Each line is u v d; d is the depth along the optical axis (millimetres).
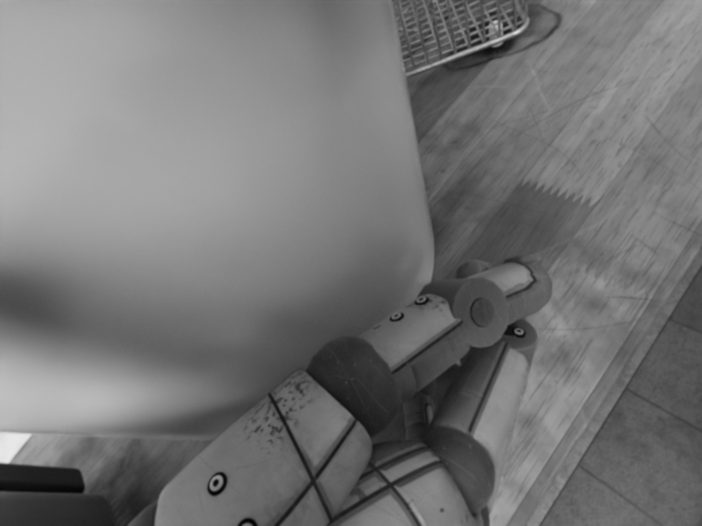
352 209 104
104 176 55
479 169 242
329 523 64
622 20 261
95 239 59
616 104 227
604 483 755
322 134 83
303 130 78
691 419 752
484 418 83
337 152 90
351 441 69
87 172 53
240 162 69
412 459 73
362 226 112
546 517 761
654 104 216
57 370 75
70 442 259
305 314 111
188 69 55
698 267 885
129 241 63
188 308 81
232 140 66
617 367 158
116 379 86
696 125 200
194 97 58
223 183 69
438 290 94
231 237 77
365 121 97
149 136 56
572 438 151
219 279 81
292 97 72
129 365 84
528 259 100
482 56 301
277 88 69
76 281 62
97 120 50
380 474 70
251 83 64
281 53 67
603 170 207
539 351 173
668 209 183
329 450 67
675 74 221
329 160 88
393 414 77
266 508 60
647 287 169
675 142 199
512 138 245
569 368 164
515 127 249
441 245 223
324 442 67
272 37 64
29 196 51
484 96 276
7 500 171
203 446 216
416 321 84
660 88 220
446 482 71
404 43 351
